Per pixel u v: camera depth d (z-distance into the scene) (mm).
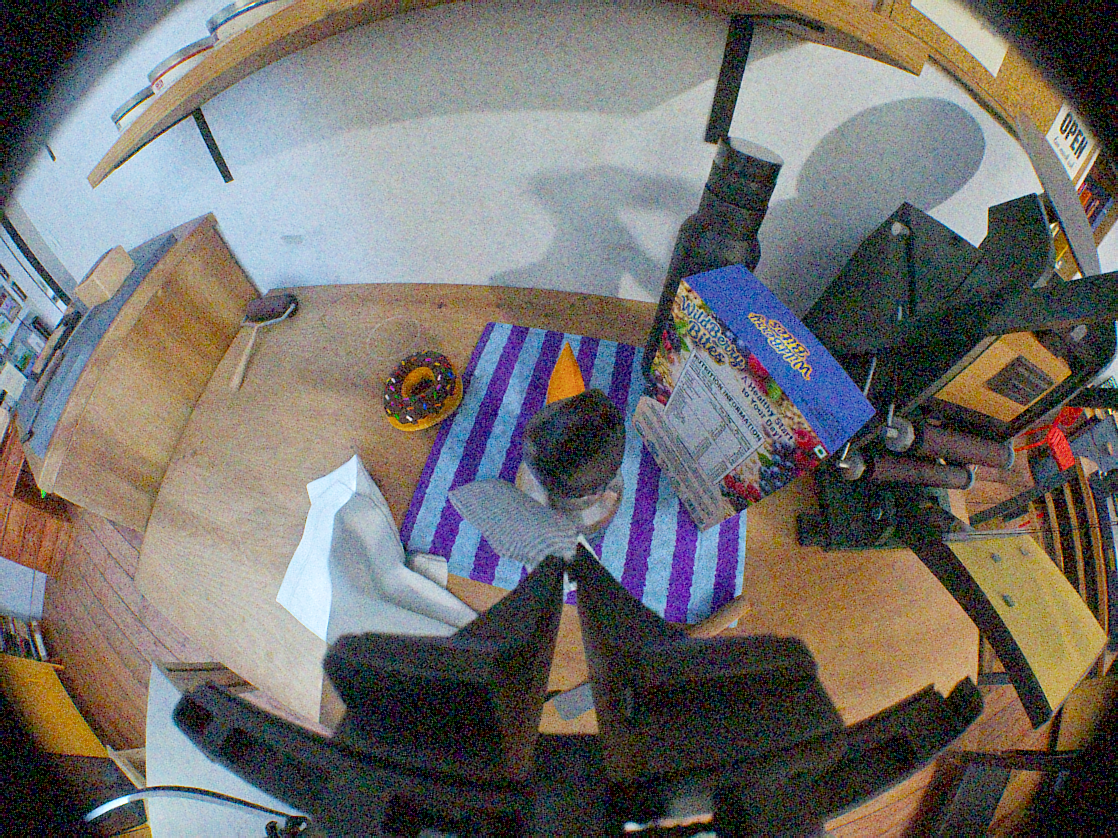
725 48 182
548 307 476
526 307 475
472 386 408
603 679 67
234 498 334
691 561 315
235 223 387
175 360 360
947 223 232
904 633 256
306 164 317
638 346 444
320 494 334
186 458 355
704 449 269
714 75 210
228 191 330
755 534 329
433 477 354
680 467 318
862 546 294
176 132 208
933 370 189
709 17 160
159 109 93
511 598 79
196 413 393
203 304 397
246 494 337
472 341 446
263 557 303
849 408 165
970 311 129
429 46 207
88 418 204
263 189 340
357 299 494
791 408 169
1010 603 99
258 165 303
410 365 384
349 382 416
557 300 482
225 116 221
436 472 357
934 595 271
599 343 440
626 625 67
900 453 347
